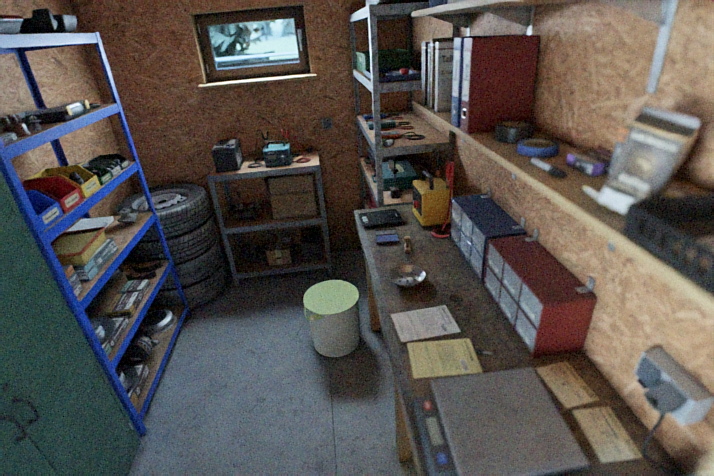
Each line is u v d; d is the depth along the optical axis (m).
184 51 2.675
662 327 0.879
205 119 2.906
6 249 1.250
